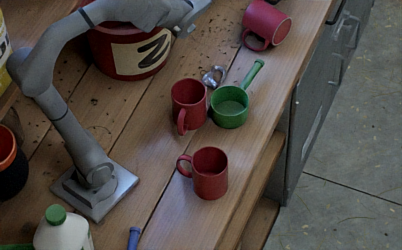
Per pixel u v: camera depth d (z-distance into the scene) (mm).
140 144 2276
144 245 2116
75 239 1955
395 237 3144
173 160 2248
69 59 2434
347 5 3006
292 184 3096
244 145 2269
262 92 2361
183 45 2454
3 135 2136
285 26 2422
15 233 2140
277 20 2389
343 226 3172
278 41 2438
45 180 2221
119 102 2350
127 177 2206
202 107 2250
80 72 2408
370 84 3519
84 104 2348
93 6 1787
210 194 2160
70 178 2175
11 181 2114
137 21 1851
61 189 2190
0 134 2139
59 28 1768
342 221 3183
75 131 1988
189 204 2176
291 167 2967
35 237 1968
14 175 2115
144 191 2199
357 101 3474
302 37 2463
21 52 1803
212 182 2121
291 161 2930
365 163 3316
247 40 2460
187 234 2131
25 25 2099
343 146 3359
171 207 2172
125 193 2189
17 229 2146
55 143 2281
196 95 2310
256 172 2733
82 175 2114
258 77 2388
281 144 2792
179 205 2175
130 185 2193
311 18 2500
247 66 2410
